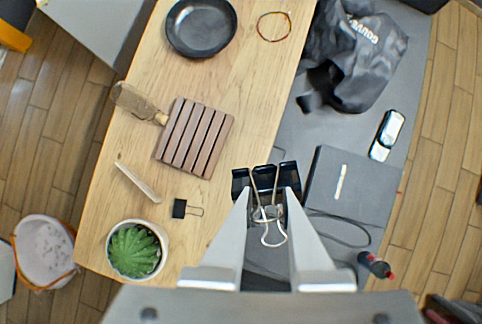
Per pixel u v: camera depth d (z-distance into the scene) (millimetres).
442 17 1471
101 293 1476
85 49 1519
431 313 1303
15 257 1297
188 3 473
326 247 705
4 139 1518
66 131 1507
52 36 1528
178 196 478
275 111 478
